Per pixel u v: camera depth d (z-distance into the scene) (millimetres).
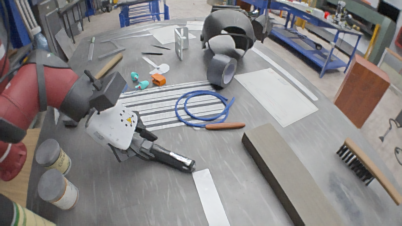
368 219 290
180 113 555
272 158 403
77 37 3762
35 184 339
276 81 703
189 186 393
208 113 558
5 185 391
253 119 548
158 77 649
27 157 504
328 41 4103
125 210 333
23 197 386
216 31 641
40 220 218
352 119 1702
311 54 2704
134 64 770
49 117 522
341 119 559
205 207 356
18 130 192
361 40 3240
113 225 311
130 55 837
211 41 964
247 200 370
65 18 3797
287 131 516
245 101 606
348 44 3483
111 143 338
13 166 439
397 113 2027
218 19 639
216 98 610
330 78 2560
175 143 477
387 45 2741
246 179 407
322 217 290
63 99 272
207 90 626
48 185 279
